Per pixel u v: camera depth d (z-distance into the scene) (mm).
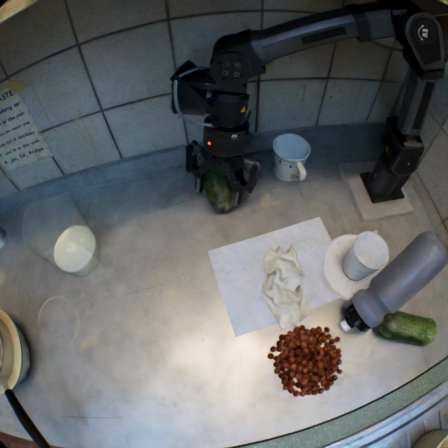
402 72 496
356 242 469
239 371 425
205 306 482
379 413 365
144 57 396
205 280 505
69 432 347
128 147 566
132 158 586
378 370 408
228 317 472
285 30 290
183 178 617
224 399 401
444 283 478
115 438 354
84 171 575
